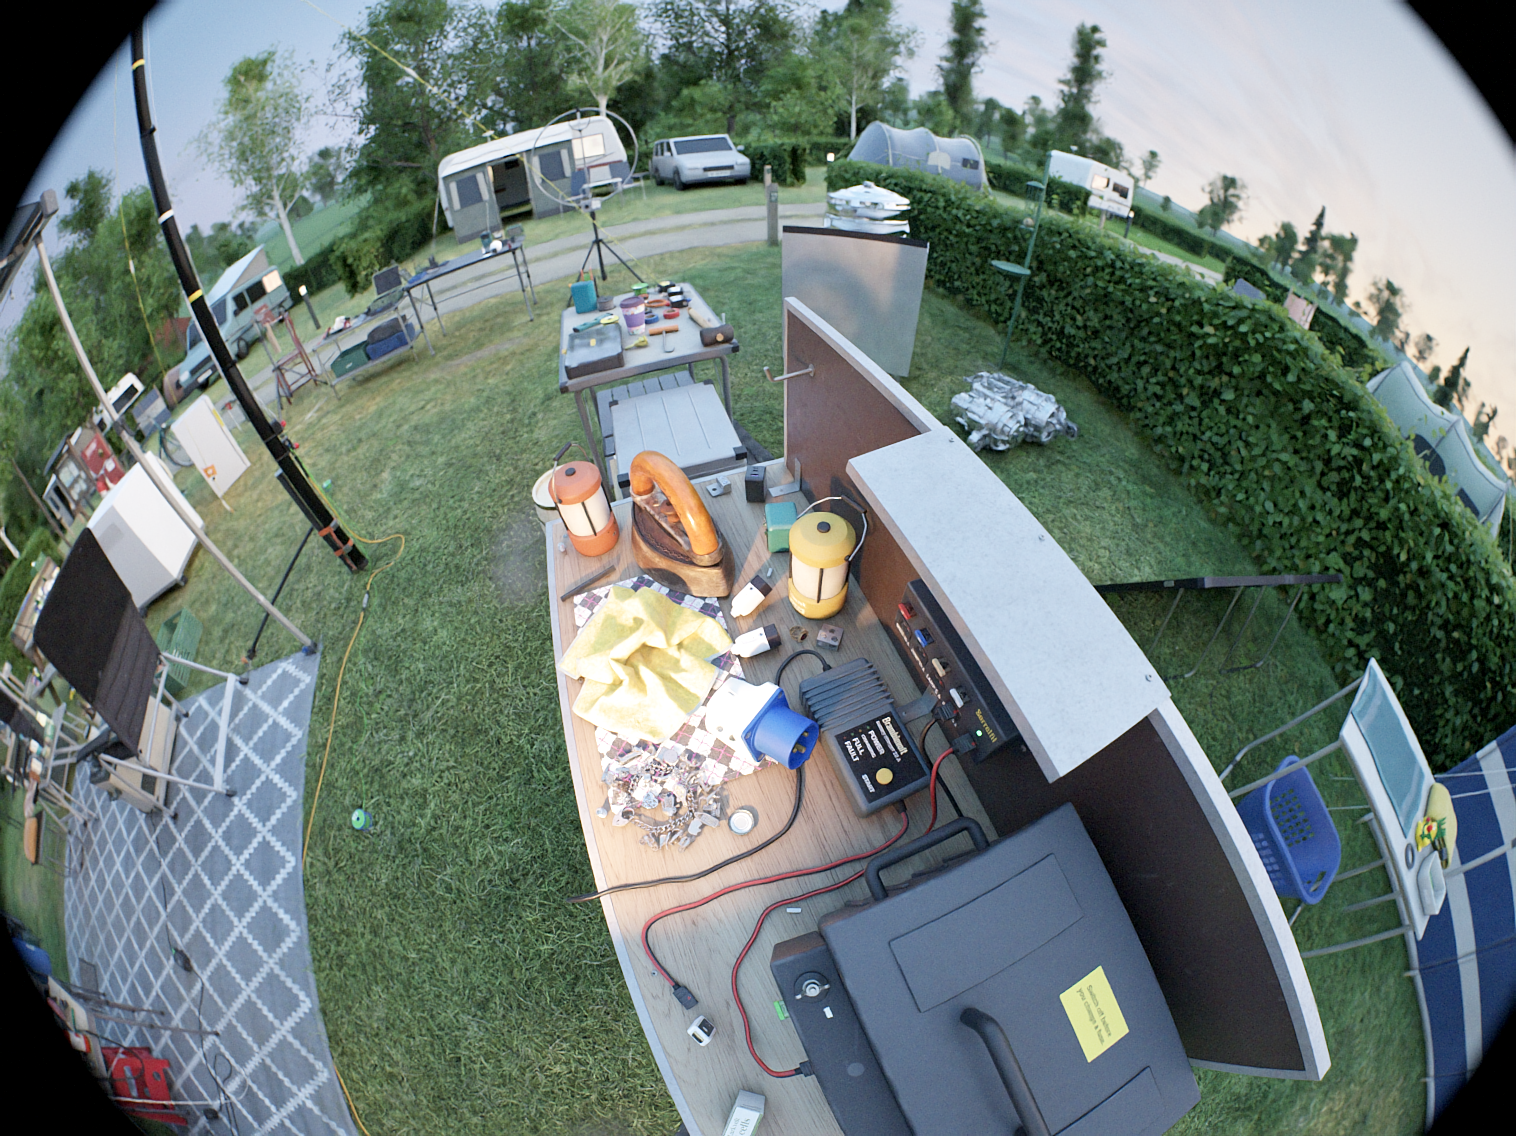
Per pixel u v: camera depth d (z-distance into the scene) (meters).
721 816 0.521
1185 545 1.794
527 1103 0.606
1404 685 0.826
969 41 23.264
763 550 0.776
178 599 1.572
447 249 7.966
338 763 1.158
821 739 0.556
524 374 2.765
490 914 0.952
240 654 1.379
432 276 2.697
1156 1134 0.107
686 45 15.240
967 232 2.688
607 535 0.751
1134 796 0.276
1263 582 0.973
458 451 2.242
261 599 1.130
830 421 0.643
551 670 1.437
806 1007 0.260
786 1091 0.313
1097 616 0.293
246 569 1.714
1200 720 1.263
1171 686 1.361
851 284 2.042
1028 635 0.296
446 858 1.032
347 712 1.272
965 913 0.260
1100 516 1.894
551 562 0.762
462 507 1.937
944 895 0.272
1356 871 0.582
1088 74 22.313
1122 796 0.289
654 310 1.527
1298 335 1.072
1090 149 27.037
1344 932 0.569
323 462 2.318
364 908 0.873
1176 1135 0.372
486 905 0.966
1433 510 0.634
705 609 0.700
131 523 1.089
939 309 3.271
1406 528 0.754
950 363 2.744
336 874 0.895
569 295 3.823
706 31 14.749
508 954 0.885
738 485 0.875
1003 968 0.232
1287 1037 0.089
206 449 1.992
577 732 0.582
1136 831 0.275
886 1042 0.208
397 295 2.793
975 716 0.417
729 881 0.473
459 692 1.372
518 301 3.850
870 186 1.895
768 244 4.640
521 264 5.112
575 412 2.399
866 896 0.460
